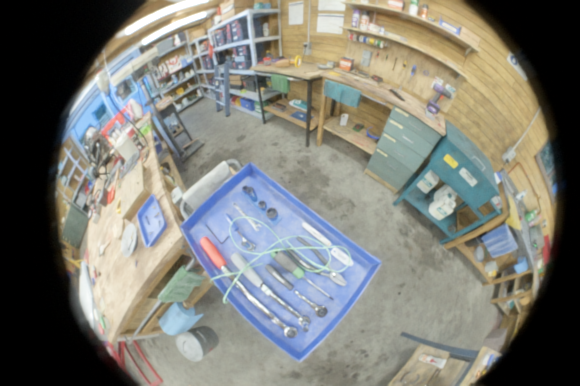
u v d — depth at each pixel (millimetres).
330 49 1096
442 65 542
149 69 580
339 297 333
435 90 703
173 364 424
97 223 315
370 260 364
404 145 1026
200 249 377
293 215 446
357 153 1767
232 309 912
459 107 681
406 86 924
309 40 1112
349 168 1638
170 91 2153
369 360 685
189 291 483
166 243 360
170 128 1668
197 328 673
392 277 1067
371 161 1395
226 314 881
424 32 431
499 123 408
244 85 1889
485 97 410
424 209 1189
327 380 600
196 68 2277
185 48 1613
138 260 305
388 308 930
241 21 861
